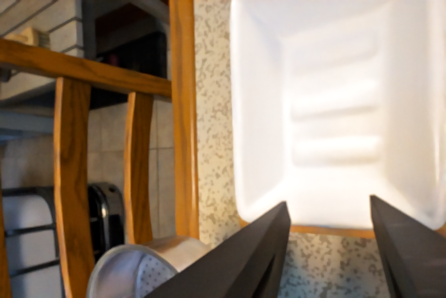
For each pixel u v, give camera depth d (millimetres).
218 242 216
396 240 63
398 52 123
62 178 418
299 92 154
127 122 490
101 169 1512
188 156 227
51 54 381
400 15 120
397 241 63
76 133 428
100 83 433
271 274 84
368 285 162
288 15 144
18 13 962
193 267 71
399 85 123
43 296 1129
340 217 121
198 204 227
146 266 161
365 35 134
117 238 1472
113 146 1447
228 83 204
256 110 149
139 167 512
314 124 151
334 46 141
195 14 216
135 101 481
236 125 145
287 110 158
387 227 68
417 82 109
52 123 1535
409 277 52
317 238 176
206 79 214
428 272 52
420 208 108
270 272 85
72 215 431
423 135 106
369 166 138
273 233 86
